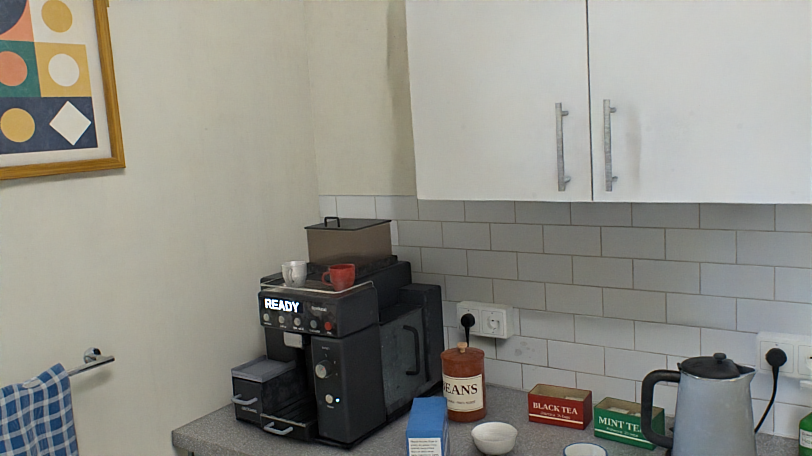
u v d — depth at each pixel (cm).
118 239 165.4
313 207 220.1
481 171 150.6
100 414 162.8
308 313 161.5
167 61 175.2
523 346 188.0
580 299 176.9
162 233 175.3
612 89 132.4
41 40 148.5
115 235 164.8
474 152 150.9
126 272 167.4
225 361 192.8
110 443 165.1
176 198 178.4
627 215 167.1
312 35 214.0
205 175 185.6
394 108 201.1
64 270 154.9
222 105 189.7
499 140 147.1
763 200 120.8
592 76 134.2
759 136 119.7
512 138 145.4
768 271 151.7
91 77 157.9
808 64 114.1
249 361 184.0
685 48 124.2
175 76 177.2
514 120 144.6
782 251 149.6
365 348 164.3
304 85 215.4
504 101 145.2
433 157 156.9
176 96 177.6
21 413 139.3
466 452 156.8
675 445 141.0
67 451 148.3
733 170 122.7
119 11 164.2
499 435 159.0
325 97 214.7
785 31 115.2
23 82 145.7
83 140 156.7
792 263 148.9
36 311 150.1
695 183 126.6
